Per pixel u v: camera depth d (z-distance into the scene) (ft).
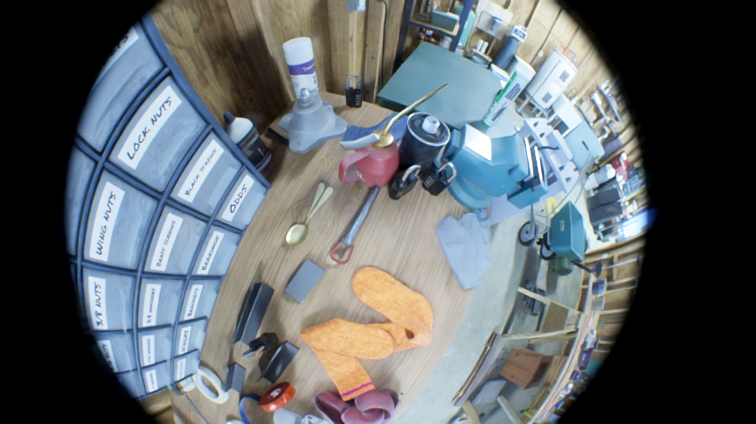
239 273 0.986
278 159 1.246
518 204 0.943
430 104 1.498
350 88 1.241
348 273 1.016
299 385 0.756
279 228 1.088
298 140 1.025
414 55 1.910
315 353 0.833
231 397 0.625
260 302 0.927
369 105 1.440
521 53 4.004
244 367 0.762
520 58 4.331
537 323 3.040
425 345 0.817
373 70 3.044
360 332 0.865
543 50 2.696
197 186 0.497
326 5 1.100
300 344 0.865
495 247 3.914
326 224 1.103
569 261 2.717
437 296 0.971
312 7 1.000
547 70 3.028
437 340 0.876
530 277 3.590
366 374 0.788
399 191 1.033
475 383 2.469
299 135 1.029
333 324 0.857
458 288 0.983
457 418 2.147
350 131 1.322
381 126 1.345
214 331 0.830
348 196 1.162
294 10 0.885
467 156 0.881
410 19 2.474
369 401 0.608
